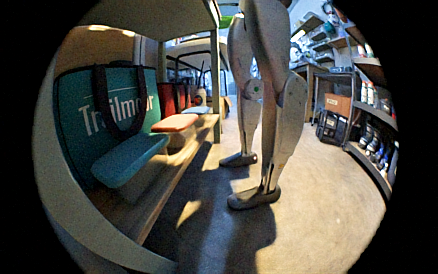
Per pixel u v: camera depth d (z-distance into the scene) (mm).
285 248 178
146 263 78
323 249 112
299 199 321
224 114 1381
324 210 236
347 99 512
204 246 221
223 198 378
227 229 269
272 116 212
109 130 163
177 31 421
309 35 967
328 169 426
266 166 280
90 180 121
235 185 433
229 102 1376
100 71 108
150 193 159
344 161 445
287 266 124
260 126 1112
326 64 946
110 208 113
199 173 507
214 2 253
